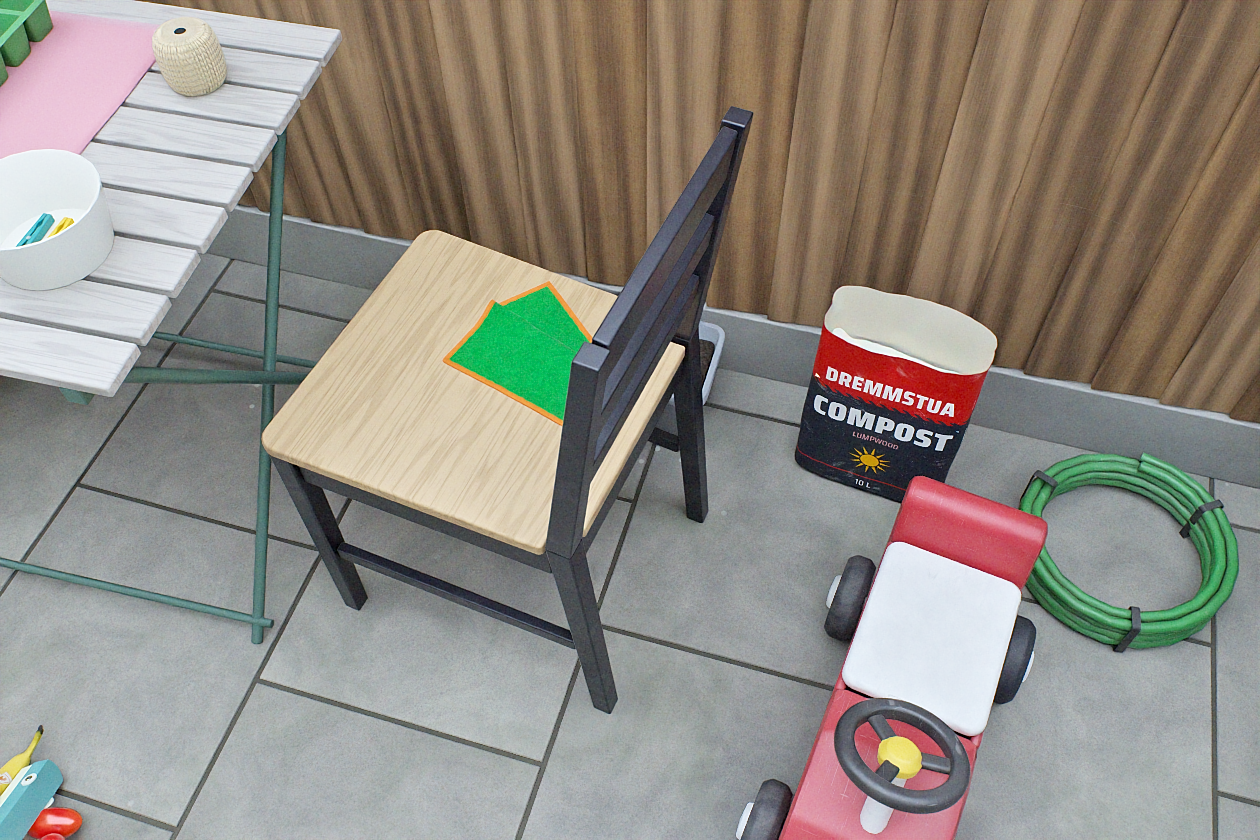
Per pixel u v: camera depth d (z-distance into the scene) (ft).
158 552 5.908
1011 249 5.271
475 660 5.529
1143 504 6.019
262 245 6.954
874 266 5.623
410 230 6.474
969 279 5.519
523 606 5.700
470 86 5.454
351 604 5.650
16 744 5.302
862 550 5.874
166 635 5.626
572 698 5.412
